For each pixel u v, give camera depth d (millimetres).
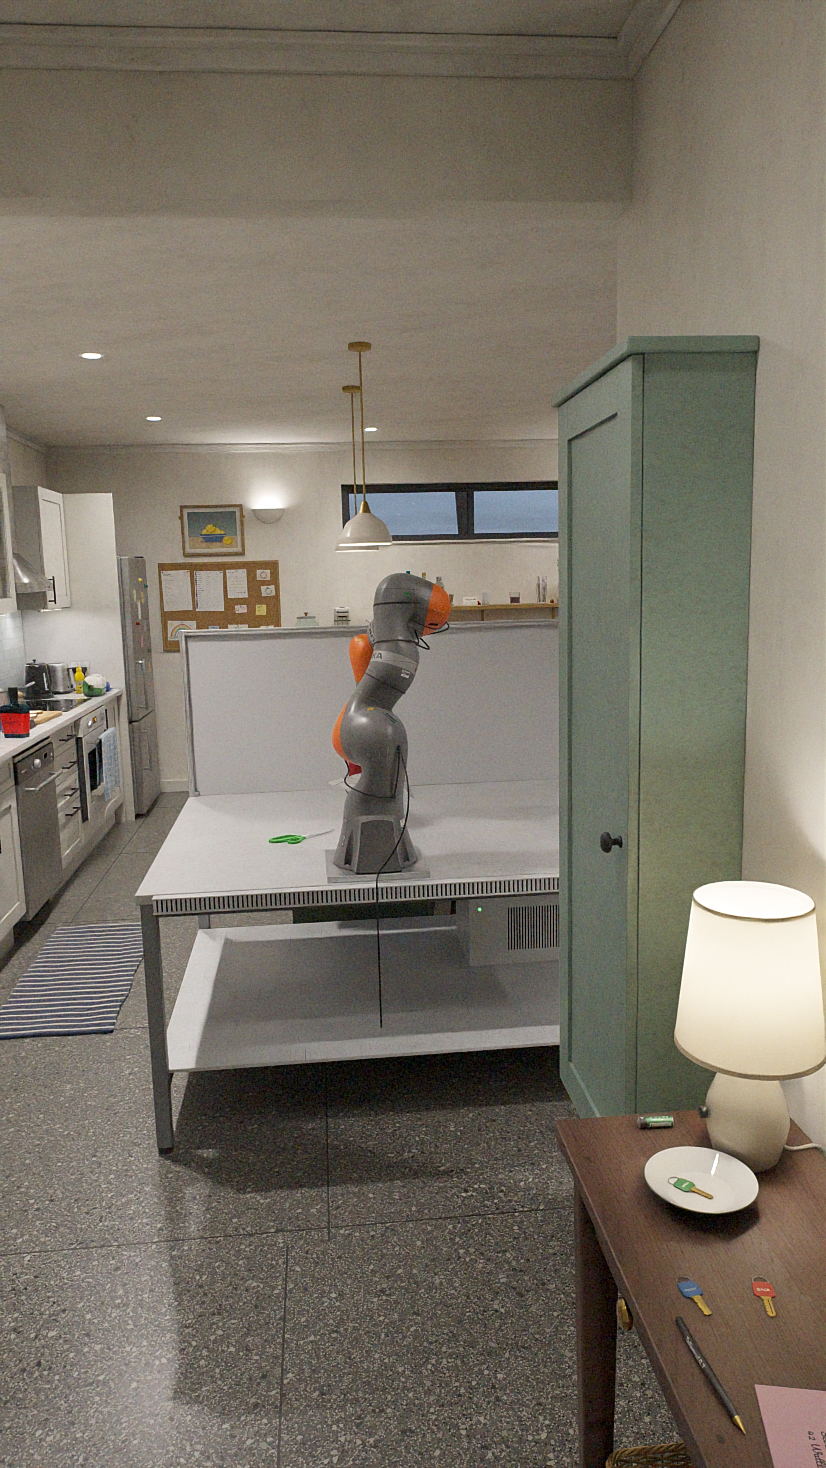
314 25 1815
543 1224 2410
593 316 3916
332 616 7494
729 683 1526
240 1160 2711
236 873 2794
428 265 3224
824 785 1307
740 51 1467
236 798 3769
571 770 1916
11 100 1843
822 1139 1350
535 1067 3181
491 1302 2156
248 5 1747
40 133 1856
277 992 3253
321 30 1832
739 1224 1181
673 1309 1047
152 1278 2258
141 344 4176
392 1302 2163
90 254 3031
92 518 6332
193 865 2885
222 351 4341
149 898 2624
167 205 1927
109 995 3806
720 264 1567
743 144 1469
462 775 3935
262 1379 1963
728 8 1502
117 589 6413
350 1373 1973
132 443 7063
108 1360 2022
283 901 2631
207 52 1843
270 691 3807
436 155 1927
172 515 7273
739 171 1486
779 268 1374
